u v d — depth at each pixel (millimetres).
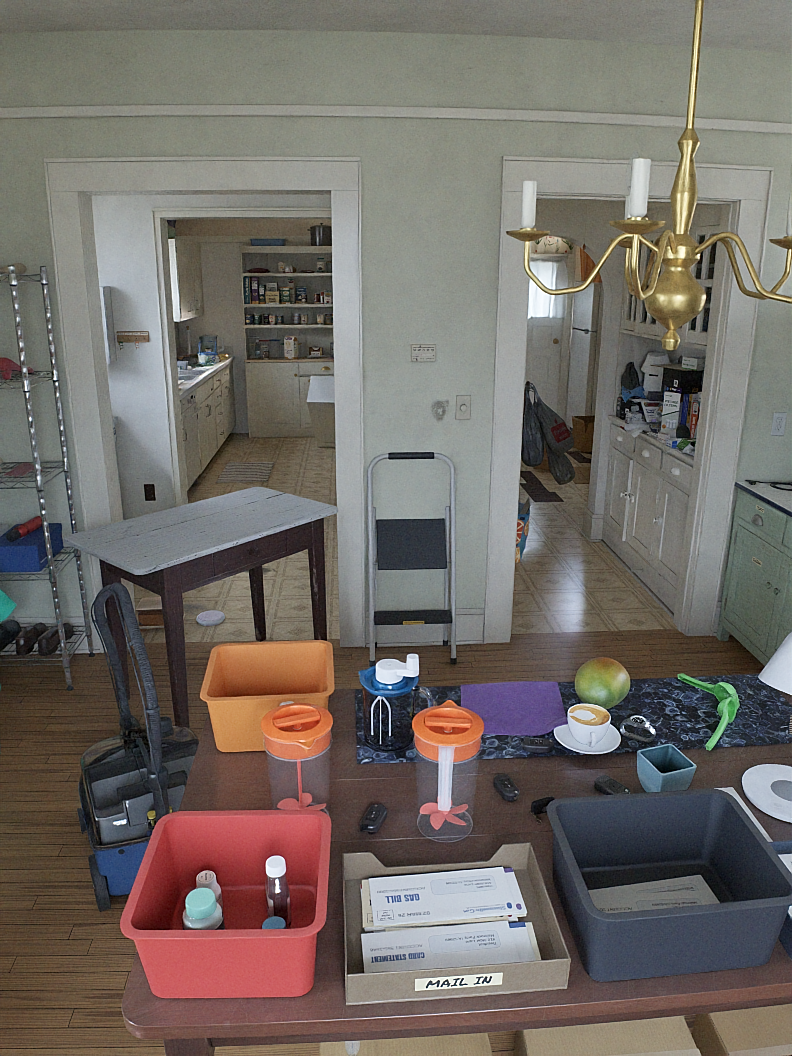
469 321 3404
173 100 3040
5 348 3295
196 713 3240
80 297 3235
